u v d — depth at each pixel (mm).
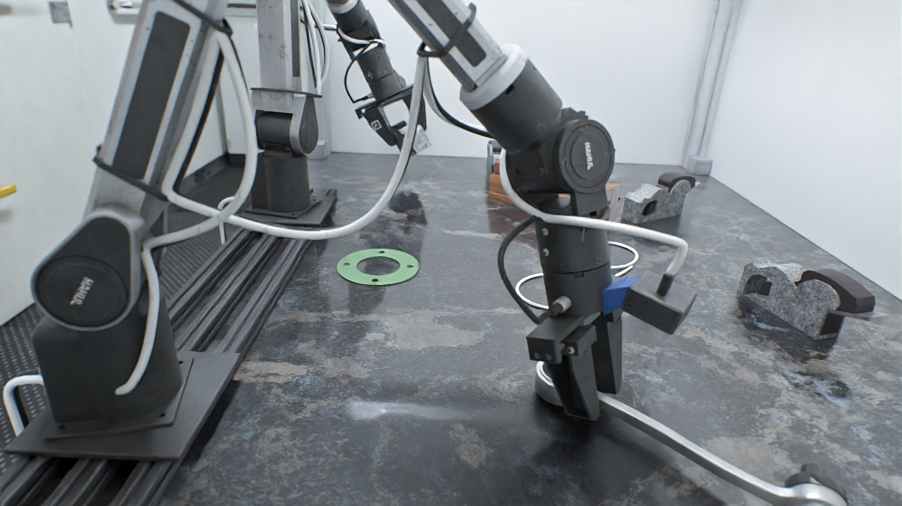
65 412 414
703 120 1240
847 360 583
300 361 548
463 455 440
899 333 638
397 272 732
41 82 1951
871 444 468
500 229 893
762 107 1044
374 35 1041
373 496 401
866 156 782
